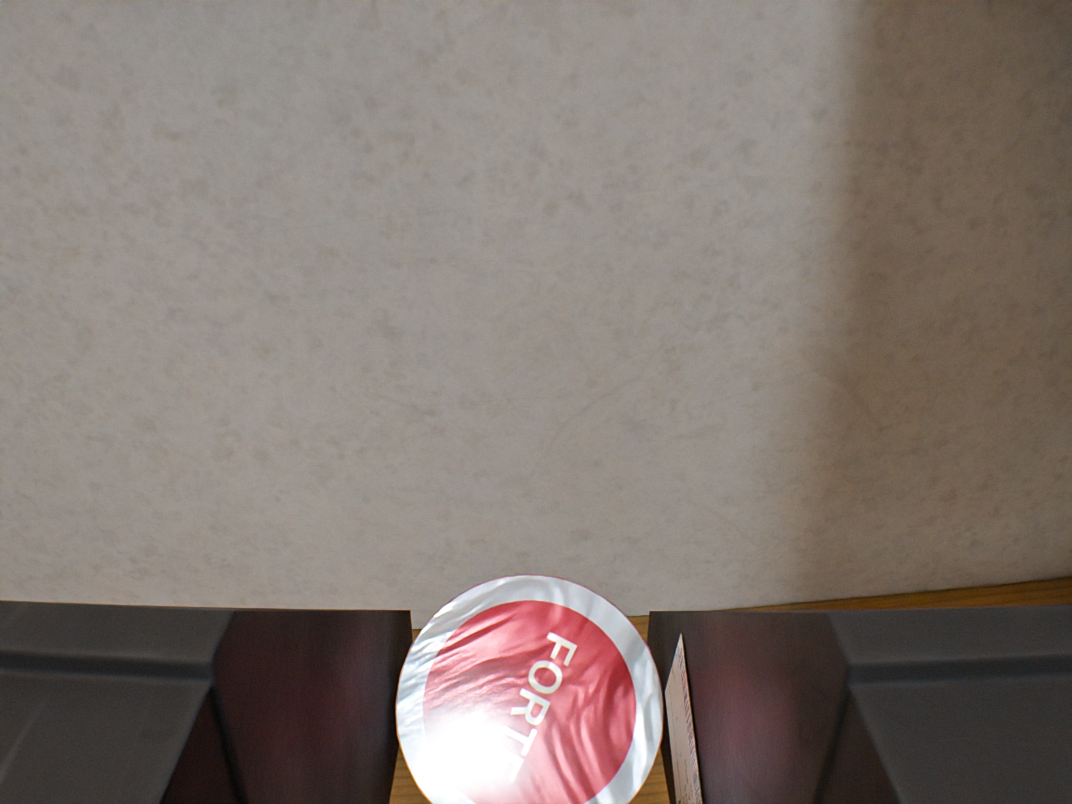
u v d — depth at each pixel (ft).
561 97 0.765
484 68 0.745
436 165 0.800
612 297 0.905
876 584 1.252
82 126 0.750
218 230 0.828
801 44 0.744
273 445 1.009
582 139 0.792
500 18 0.718
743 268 0.891
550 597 0.429
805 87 0.770
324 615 0.272
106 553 1.115
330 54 0.728
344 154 0.787
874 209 0.854
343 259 0.858
